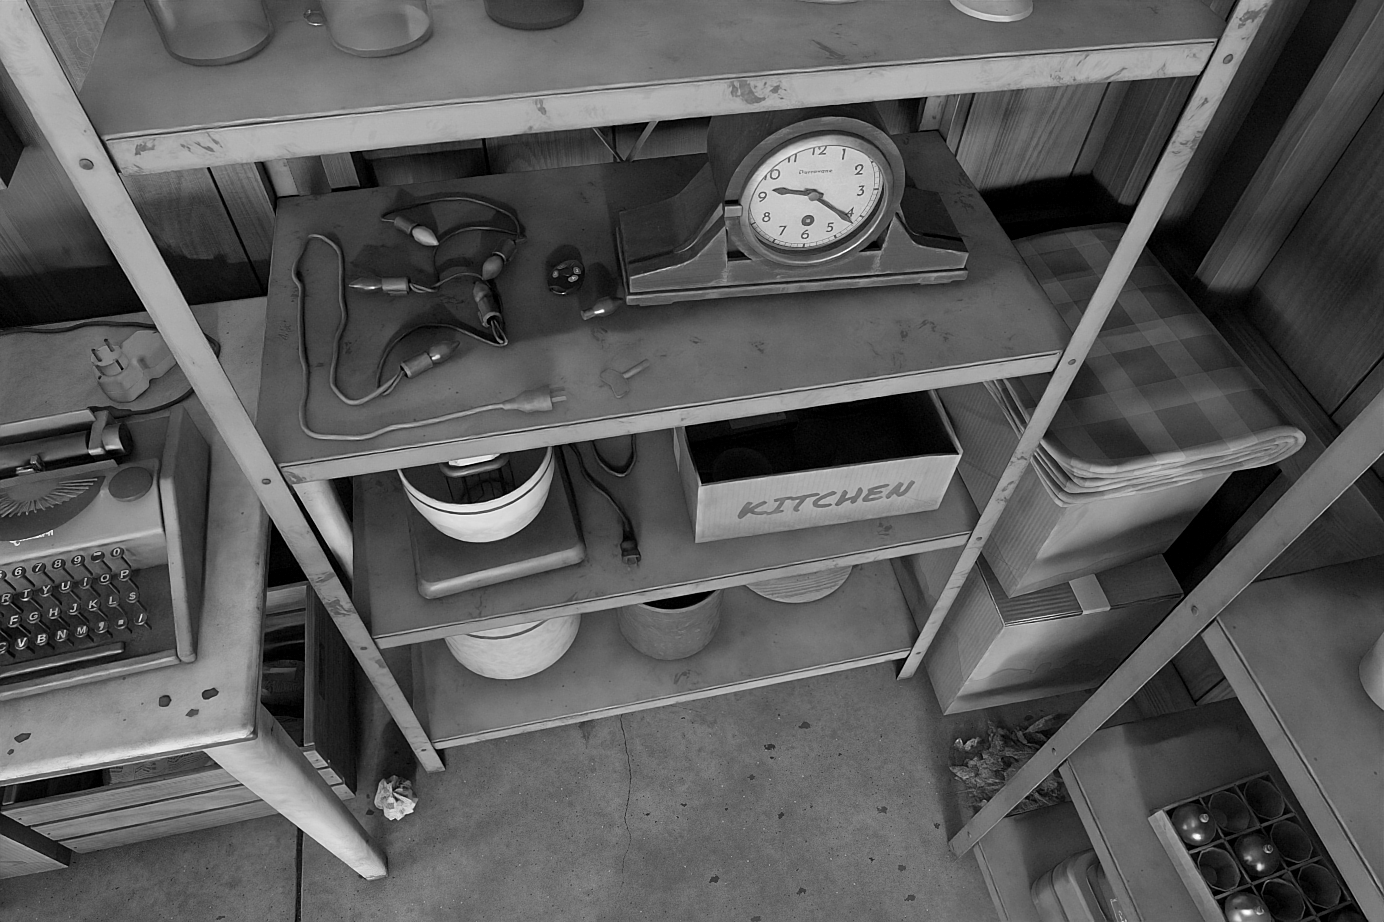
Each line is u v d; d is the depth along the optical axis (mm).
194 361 759
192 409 1110
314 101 628
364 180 1214
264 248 1316
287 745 1075
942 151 1257
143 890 1460
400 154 1249
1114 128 1472
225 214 1261
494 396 954
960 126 1417
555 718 1535
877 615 1673
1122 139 1457
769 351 1007
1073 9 750
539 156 1300
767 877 1510
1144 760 1122
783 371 990
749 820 1566
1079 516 1263
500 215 1139
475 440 922
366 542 1281
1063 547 1333
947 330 1037
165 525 922
